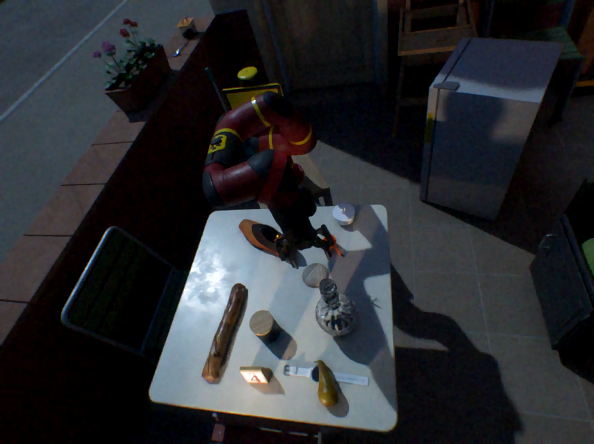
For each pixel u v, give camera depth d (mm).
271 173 716
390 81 2886
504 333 1665
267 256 1364
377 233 1313
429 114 1728
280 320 1186
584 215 1387
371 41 2901
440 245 2029
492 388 1540
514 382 1535
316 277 1239
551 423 1421
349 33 2891
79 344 1497
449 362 1642
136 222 1839
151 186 1958
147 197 1925
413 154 2528
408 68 2770
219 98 2520
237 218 1527
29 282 1332
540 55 1573
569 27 2351
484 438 1440
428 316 1795
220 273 1365
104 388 1625
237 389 1077
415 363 1673
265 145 1445
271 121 1064
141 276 1873
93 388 1565
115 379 1690
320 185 1703
